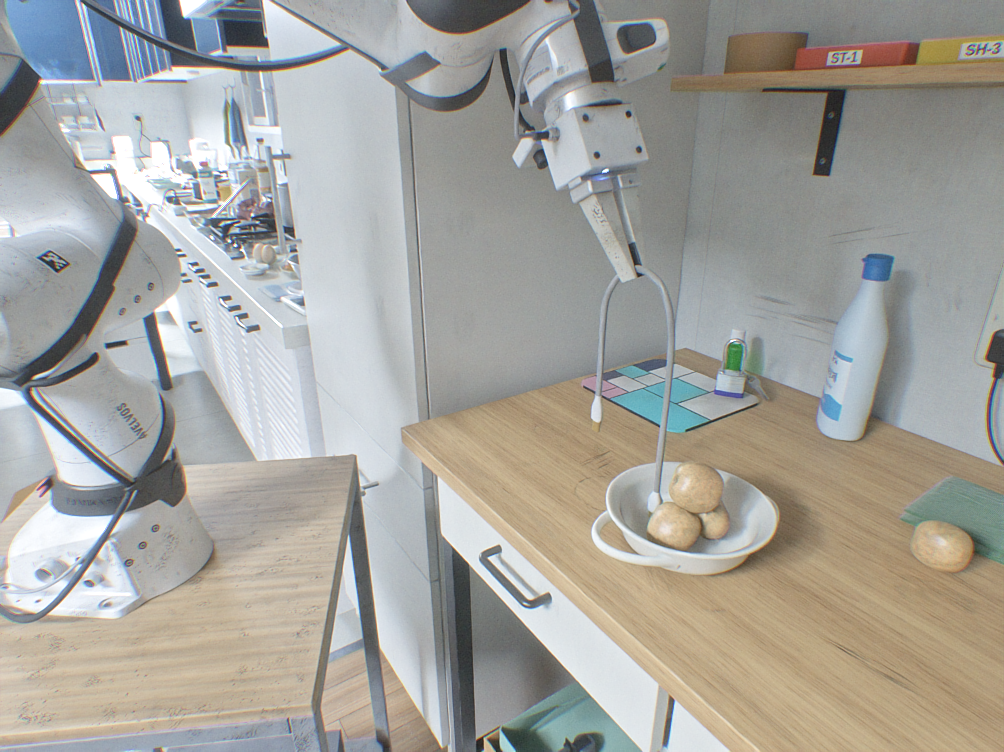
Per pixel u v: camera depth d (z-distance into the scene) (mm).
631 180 583
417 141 815
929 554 600
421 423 909
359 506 996
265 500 869
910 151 809
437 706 1236
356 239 1010
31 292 527
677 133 1052
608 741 1131
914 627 547
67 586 629
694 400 962
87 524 660
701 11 992
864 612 564
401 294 910
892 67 654
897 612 563
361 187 942
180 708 567
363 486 1200
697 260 1138
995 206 747
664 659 518
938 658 516
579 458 816
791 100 924
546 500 729
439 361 950
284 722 579
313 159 1094
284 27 1063
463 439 865
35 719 557
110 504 652
